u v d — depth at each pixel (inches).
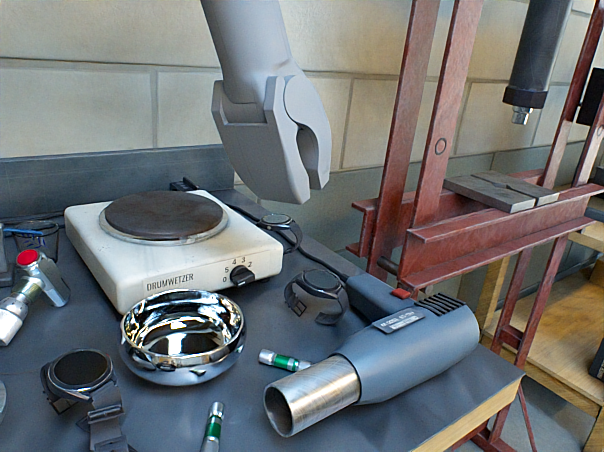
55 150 29.56
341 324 22.19
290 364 18.61
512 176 47.89
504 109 59.38
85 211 25.18
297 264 27.18
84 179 30.42
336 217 47.55
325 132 18.30
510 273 78.44
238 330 17.73
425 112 50.17
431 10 30.44
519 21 54.61
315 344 20.59
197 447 15.09
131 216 23.81
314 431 16.20
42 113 28.39
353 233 50.07
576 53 65.44
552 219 45.44
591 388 61.83
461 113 54.17
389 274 56.92
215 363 16.57
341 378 15.78
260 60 16.06
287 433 15.03
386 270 36.18
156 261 21.11
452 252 36.03
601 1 43.38
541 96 37.16
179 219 24.12
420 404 17.94
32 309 20.67
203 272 21.67
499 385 19.44
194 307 20.18
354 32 40.52
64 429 15.16
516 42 55.74
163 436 15.33
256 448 15.30
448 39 28.02
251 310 22.43
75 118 29.60
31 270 18.79
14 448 14.34
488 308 70.55
